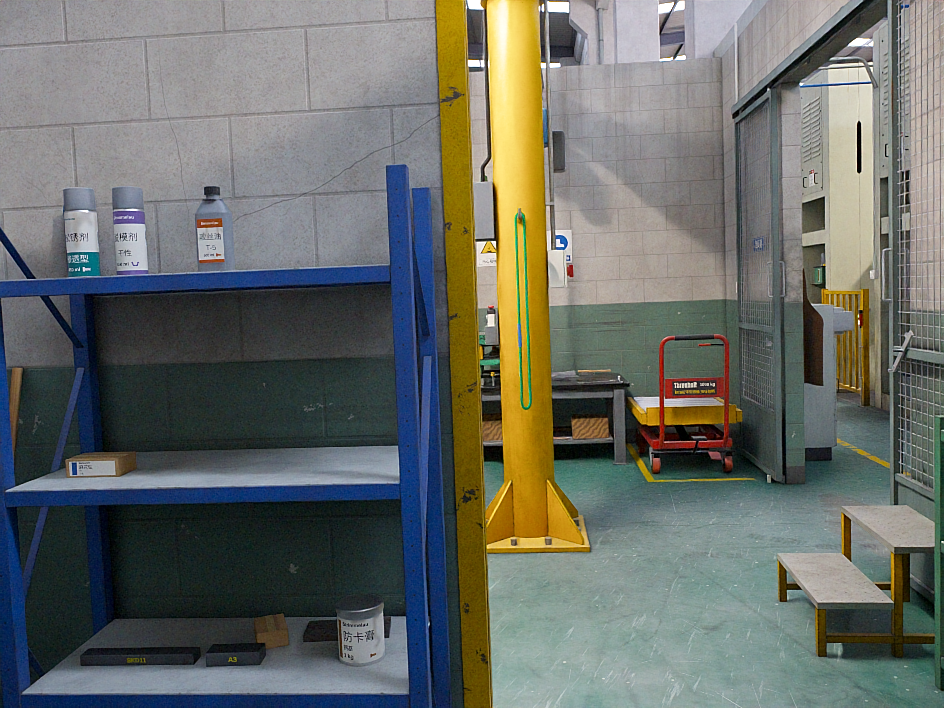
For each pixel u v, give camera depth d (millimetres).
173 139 2037
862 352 8544
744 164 6015
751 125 5800
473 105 7019
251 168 2027
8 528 1709
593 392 6266
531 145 4286
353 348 2039
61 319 1955
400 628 1988
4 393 1711
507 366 4393
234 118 2022
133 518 2113
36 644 2157
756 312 5837
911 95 3513
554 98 6964
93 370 2060
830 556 3418
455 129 1979
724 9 7881
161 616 2125
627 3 14341
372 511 2064
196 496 1669
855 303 8729
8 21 2048
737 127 6173
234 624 2052
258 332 2054
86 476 1798
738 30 7004
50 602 2146
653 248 6987
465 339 2012
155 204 2052
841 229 9637
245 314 2054
